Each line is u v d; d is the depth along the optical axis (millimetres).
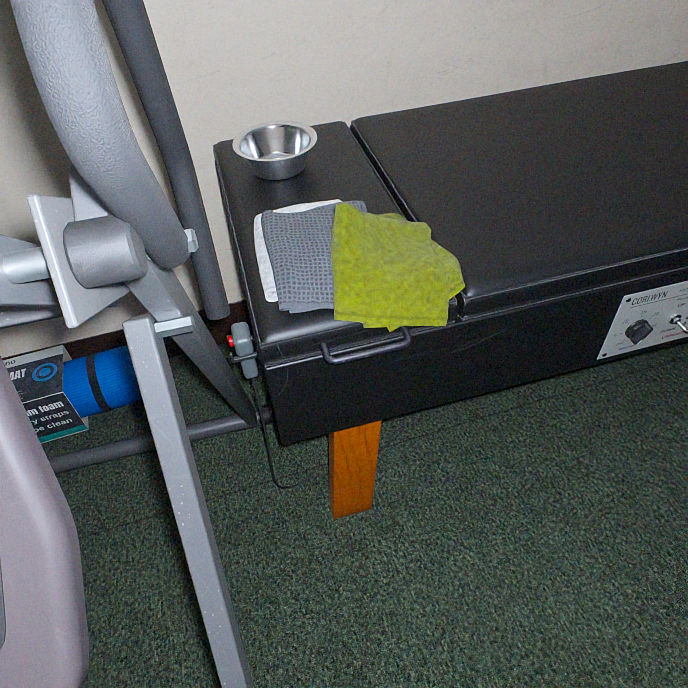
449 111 1196
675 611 1106
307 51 1175
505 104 1205
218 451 1419
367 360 837
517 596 1141
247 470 1376
